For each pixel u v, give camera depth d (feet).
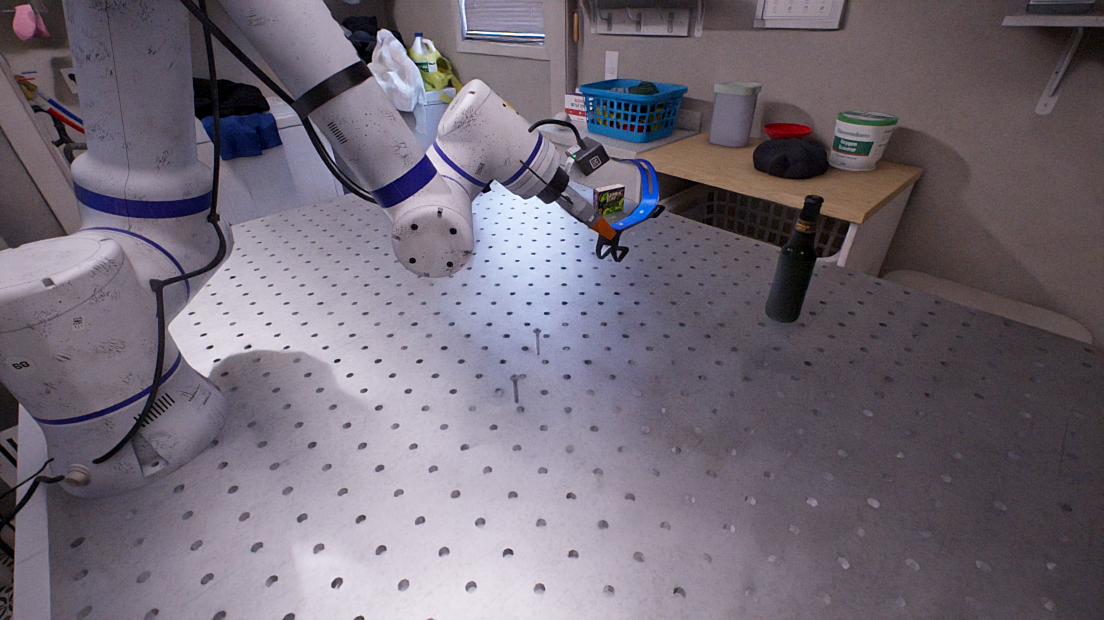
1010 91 3.896
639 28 6.092
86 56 1.803
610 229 2.623
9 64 7.230
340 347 2.762
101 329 1.762
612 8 6.360
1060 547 1.669
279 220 4.424
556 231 4.036
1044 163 3.906
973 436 2.088
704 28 5.553
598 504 1.863
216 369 2.627
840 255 3.898
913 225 4.746
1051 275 4.129
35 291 1.590
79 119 6.729
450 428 2.215
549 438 2.148
